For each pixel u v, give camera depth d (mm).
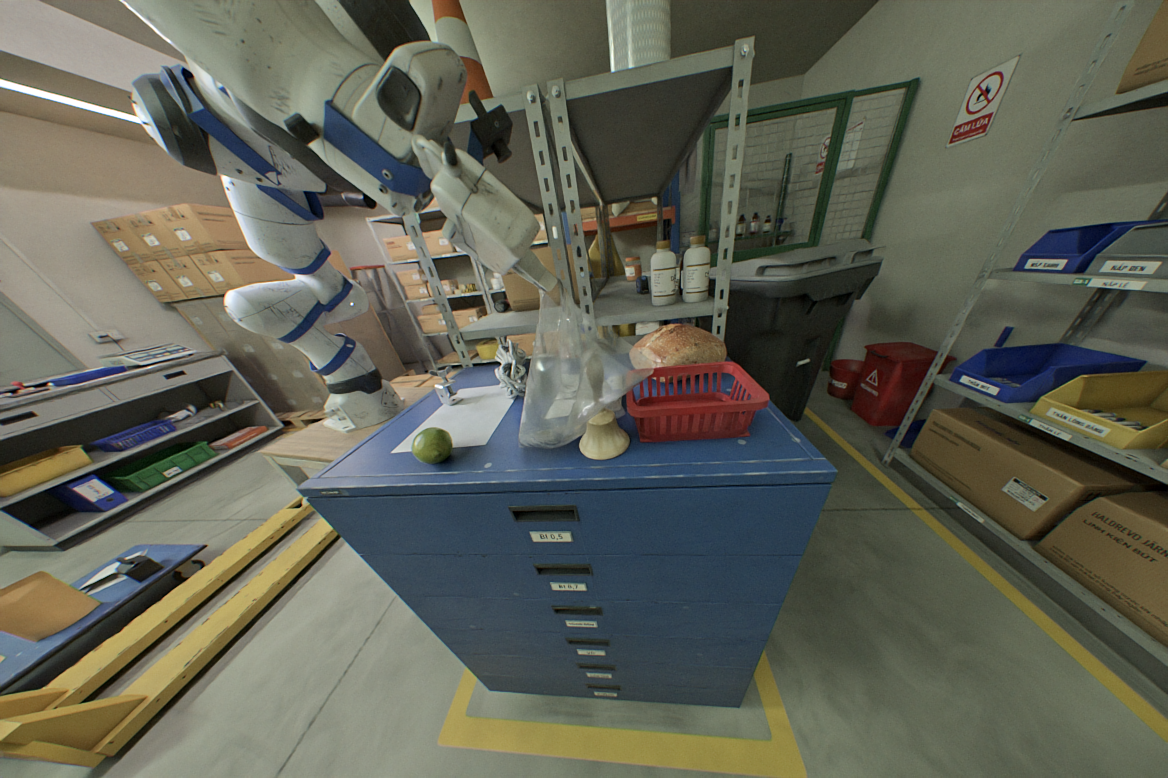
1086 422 844
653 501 375
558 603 544
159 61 1557
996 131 1346
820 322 1539
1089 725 712
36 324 1875
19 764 885
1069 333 1164
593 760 757
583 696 832
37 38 1231
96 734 844
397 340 4418
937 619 932
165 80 351
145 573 1275
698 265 762
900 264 1863
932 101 1609
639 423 443
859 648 891
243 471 2259
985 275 1038
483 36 1745
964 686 795
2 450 1746
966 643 872
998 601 954
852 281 1417
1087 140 1087
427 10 1526
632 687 760
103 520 1827
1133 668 787
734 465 353
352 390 719
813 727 762
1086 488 870
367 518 445
